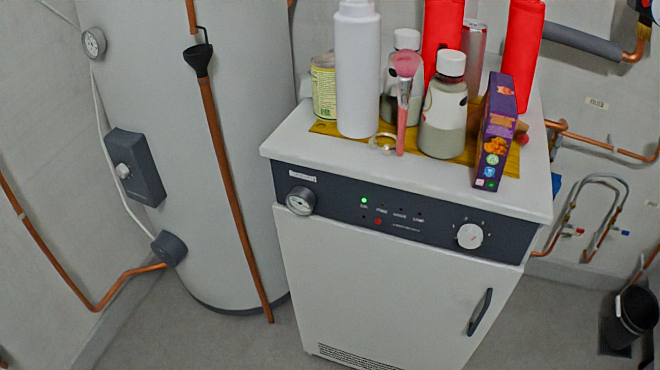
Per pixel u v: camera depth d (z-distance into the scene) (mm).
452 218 556
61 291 962
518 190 518
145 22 621
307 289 854
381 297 758
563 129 820
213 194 926
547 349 1107
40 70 759
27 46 690
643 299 1015
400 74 496
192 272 1154
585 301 1230
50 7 703
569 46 751
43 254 883
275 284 1255
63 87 856
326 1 1042
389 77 606
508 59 622
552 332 1157
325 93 630
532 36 566
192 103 761
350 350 993
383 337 870
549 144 947
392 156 588
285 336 1250
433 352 834
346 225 662
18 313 779
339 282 782
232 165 898
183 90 735
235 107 819
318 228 693
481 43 631
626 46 726
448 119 530
